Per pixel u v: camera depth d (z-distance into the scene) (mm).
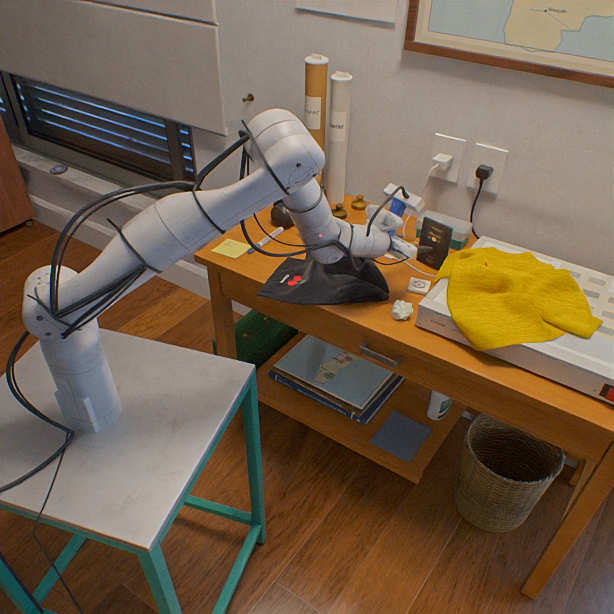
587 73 1236
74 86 2242
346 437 1785
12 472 998
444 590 1593
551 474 1534
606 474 1177
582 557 1666
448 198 1621
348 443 1783
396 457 1729
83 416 1035
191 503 1651
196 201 821
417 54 1443
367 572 1631
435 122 1517
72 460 1017
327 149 1763
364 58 1528
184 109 1974
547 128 1366
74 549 1549
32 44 2243
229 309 1665
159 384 1156
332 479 1863
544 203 1473
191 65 1845
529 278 1281
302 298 1371
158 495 964
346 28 1510
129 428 1071
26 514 967
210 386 1153
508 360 1207
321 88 1552
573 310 1214
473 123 1460
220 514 1638
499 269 1257
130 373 1179
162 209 833
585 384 1132
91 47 2063
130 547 916
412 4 1360
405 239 1383
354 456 1932
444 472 1885
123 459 1019
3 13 2237
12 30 2265
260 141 815
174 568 1638
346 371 1901
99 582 1607
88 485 978
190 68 1855
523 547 1689
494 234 1603
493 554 1673
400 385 1953
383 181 1713
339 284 1405
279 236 1594
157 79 1966
